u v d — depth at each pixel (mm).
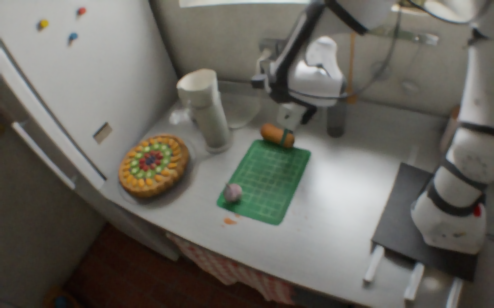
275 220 738
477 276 538
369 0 363
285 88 527
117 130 968
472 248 557
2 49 500
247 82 1124
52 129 708
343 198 757
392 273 594
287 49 498
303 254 665
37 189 1264
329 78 559
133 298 1431
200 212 790
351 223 702
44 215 1329
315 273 628
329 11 403
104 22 777
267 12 832
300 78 545
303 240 691
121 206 842
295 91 516
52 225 1391
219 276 976
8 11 473
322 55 571
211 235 734
